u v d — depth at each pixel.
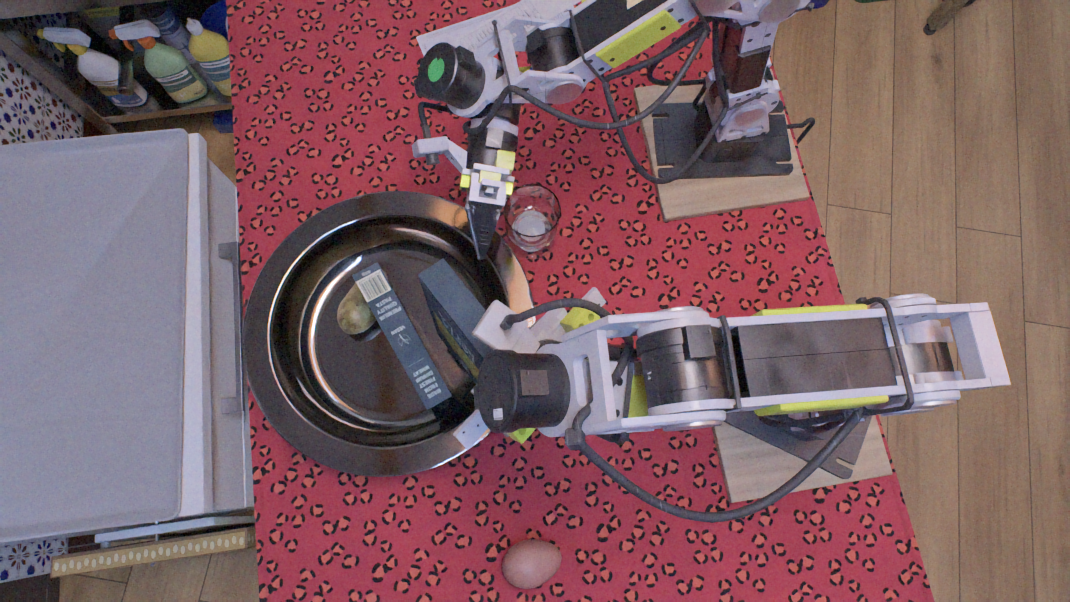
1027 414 1.764
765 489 0.908
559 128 1.066
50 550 1.468
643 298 0.993
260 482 0.917
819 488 0.923
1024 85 2.028
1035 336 1.820
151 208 1.044
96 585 1.627
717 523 0.910
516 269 0.940
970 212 1.915
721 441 0.924
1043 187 1.939
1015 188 1.937
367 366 0.960
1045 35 2.076
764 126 0.940
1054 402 1.773
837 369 0.471
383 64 1.093
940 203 1.922
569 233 1.019
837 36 2.066
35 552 1.422
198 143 1.078
